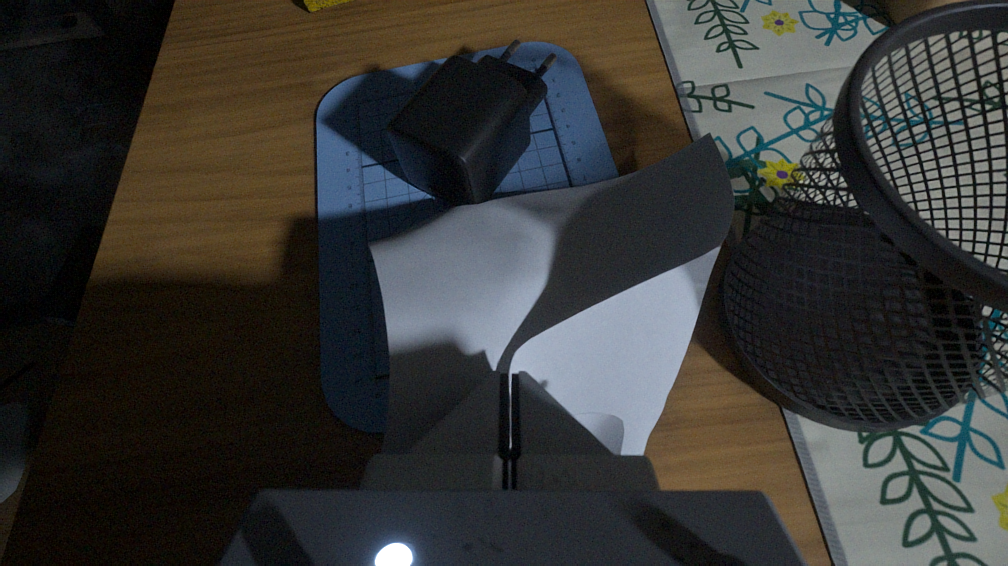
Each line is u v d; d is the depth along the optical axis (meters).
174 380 0.201
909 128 0.156
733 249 0.204
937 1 0.229
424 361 0.143
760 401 0.178
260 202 0.236
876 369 0.176
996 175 0.209
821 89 0.237
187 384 0.199
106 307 0.218
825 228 0.201
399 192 0.229
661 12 0.269
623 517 0.079
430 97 0.198
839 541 0.157
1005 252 0.194
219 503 0.179
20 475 0.650
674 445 0.174
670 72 0.250
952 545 0.154
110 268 0.227
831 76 0.240
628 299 0.157
